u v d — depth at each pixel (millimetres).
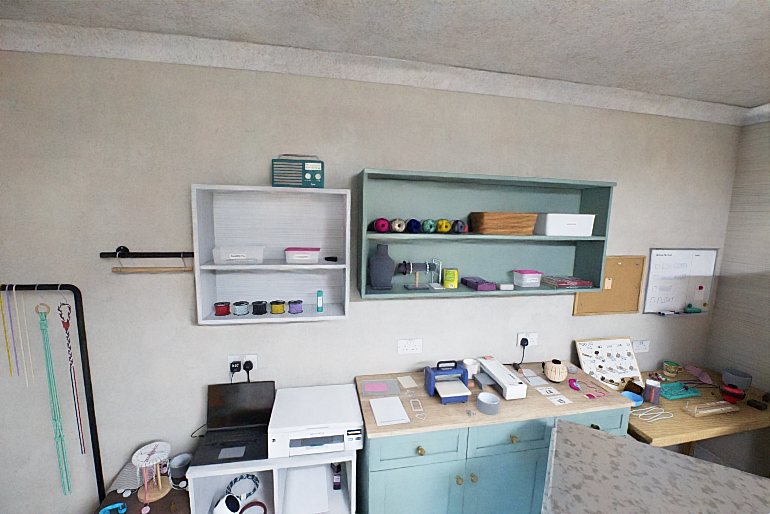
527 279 1818
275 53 1519
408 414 1516
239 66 1533
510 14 1209
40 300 1510
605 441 1247
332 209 1710
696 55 1443
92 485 1668
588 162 1980
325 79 1626
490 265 1930
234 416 1615
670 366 2194
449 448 1485
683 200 2162
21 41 1345
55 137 1435
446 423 1456
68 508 1659
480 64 1629
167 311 1628
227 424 1604
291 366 1791
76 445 1627
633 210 2092
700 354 2387
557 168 1944
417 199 1790
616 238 2095
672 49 1403
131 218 1541
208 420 1590
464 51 1503
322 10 1217
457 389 1633
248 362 1712
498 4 1153
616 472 1092
